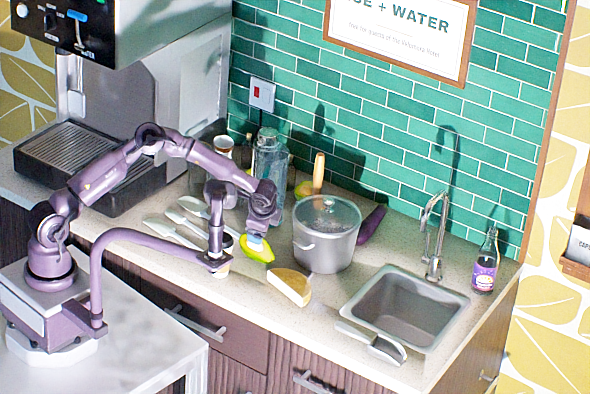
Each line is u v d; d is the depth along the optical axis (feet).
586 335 10.028
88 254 10.225
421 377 8.680
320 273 9.713
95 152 10.588
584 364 10.158
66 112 10.981
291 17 10.446
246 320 9.395
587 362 10.132
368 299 9.646
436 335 9.819
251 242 9.292
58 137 10.761
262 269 9.696
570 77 9.157
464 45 9.498
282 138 11.069
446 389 9.185
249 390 9.717
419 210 10.487
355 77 10.309
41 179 10.408
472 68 9.598
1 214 10.736
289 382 9.399
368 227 10.119
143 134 8.502
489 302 9.549
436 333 9.812
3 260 11.012
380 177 10.591
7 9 12.628
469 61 9.588
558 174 9.567
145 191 10.363
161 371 8.826
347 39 10.135
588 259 9.399
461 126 9.883
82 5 9.300
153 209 10.332
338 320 9.193
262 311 9.214
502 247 10.131
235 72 11.076
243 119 11.253
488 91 9.597
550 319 10.180
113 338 9.108
